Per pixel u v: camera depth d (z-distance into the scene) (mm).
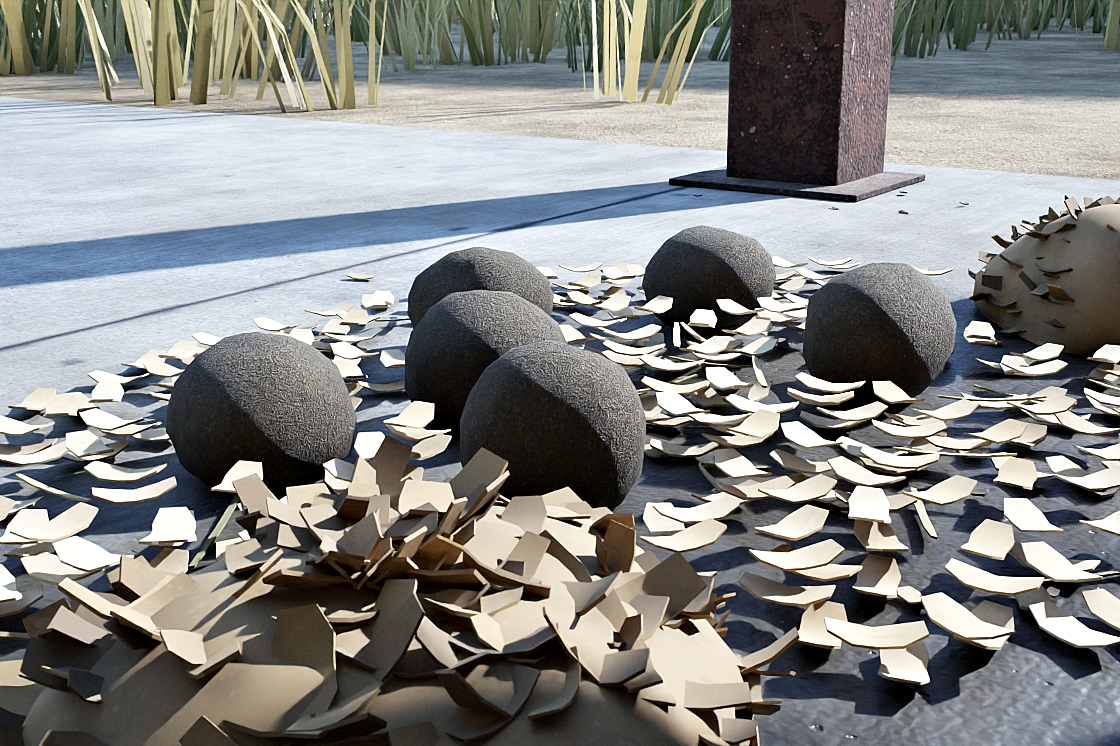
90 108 1634
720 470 393
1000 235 759
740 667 245
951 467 394
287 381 370
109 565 294
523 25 2530
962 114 1481
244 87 1983
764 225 796
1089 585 316
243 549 226
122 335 553
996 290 553
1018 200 881
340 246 742
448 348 407
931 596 288
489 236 768
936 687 271
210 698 192
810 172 925
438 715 191
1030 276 538
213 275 669
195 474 374
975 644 278
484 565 222
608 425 344
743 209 854
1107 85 1887
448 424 414
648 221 813
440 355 408
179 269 684
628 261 695
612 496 355
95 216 847
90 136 1317
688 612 237
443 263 509
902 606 306
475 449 348
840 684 272
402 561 211
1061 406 405
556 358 347
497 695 197
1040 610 293
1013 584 298
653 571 235
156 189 961
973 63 2443
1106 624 297
